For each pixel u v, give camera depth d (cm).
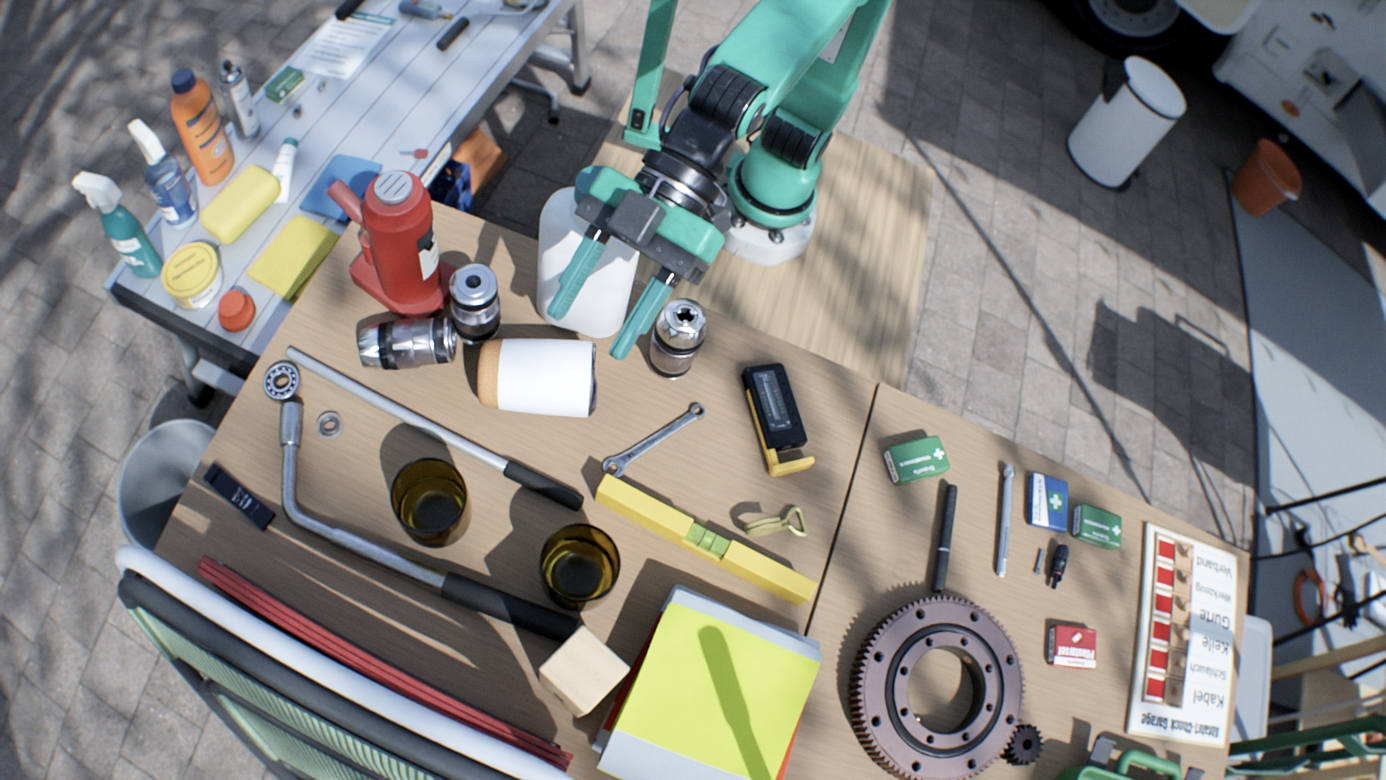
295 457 77.9
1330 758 92.4
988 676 79.2
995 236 216.6
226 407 155.5
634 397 89.9
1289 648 175.5
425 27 146.6
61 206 167.9
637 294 95.8
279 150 127.4
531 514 82.1
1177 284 227.3
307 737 69.4
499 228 96.6
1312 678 155.3
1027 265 214.3
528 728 72.5
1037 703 81.9
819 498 88.6
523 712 73.1
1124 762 76.0
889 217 131.4
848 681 80.0
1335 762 142.0
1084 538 90.7
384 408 82.7
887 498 90.0
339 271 90.2
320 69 137.3
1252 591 181.4
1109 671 85.0
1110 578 90.6
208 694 75.2
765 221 114.6
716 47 63.6
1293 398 218.6
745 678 73.4
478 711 66.7
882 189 134.1
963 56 255.2
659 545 83.1
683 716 70.9
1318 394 223.4
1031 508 91.6
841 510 90.0
